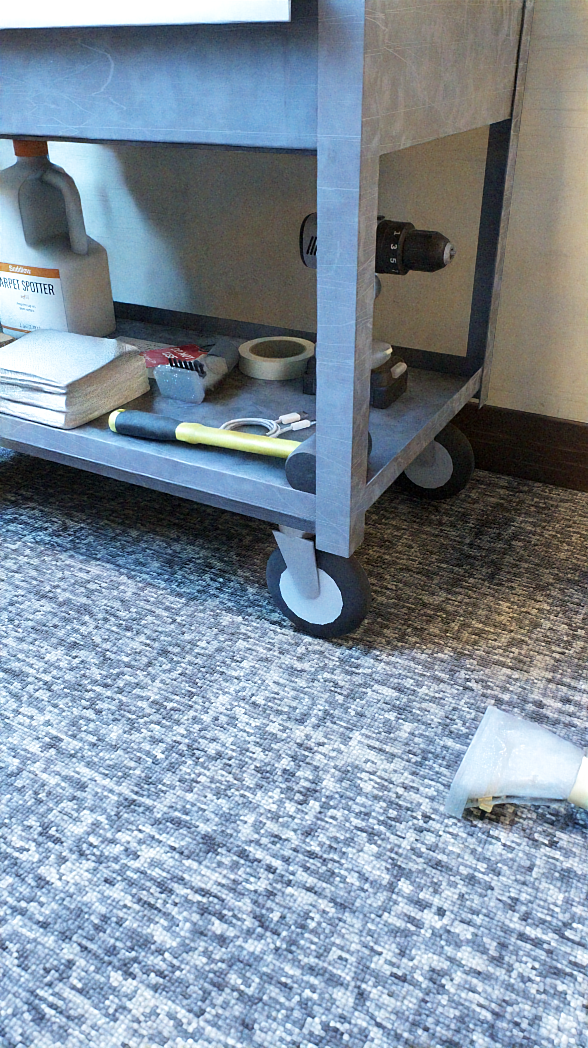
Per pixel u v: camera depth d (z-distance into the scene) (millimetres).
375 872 645
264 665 861
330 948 592
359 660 866
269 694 823
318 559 839
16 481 1232
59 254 1172
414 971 576
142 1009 556
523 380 1158
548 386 1144
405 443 926
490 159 967
